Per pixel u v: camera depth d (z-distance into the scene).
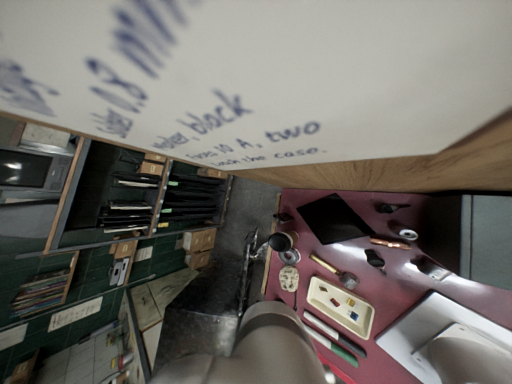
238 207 1.795
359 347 0.272
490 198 0.161
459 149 0.076
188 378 0.069
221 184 2.032
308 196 0.403
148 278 1.674
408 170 0.124
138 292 1.504
